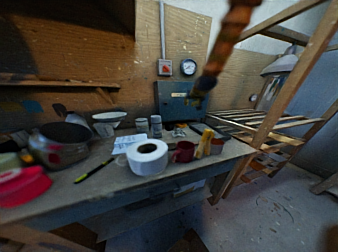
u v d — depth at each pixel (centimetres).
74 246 43.7
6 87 48.0
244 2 16.1
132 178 33.5
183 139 61.1
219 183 70.3
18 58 44.8
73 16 43.9
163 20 52.7
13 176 24.0
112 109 68.6
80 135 45.8
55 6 41.2
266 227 72.8
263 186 104.5
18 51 43.8
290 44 92.5
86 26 46.5
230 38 20.3
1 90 47.9
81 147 39.4
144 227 72.8
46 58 47.4
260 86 103.7
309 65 34.7
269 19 42.1
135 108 73.4
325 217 78.7
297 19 82.0
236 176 72.8
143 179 33.1
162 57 61.3
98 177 33.8
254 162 83.2
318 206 86.3
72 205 26.4
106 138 62.4
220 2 59.9
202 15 58.5
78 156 40.2
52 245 37.9
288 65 59.2
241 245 64.3
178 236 68.3
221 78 83.6
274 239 66.9
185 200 77.4
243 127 61.5
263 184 106.8
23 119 56.0
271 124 47.8
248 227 72.8
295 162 132.6
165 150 35.6
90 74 55.6
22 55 44.7
